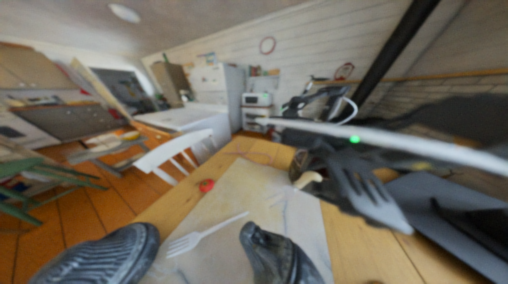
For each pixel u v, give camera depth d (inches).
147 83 130.85
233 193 14.49
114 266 6.26
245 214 11.87
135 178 45.39
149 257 7.52
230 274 8.14
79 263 5.39
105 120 93.10
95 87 91.82
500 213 8.92
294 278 5.90
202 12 50.33
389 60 36.05
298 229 10.63
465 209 10.89
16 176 47.91
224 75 56.20
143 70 124.51
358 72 51.36
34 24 55.96
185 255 9.13
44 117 69.65
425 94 35.51
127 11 46.81
